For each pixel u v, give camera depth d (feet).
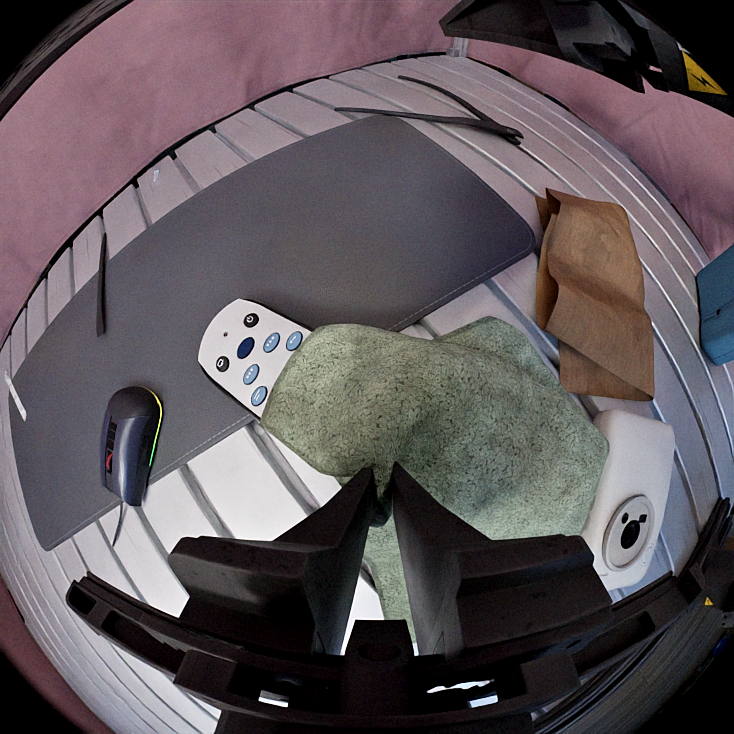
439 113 0.833
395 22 0.794
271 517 0.536
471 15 0.177
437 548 0.179
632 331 0.534
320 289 0.642
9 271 0.582
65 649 0.336
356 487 0.315
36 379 0.632
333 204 0.704
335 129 0.801
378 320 0.619
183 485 0.554
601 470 0.409
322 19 0.638
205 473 0.560
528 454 0.399
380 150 0.759
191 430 0.576
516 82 0.971
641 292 0.592
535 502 0.401
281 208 0.709
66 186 0.609
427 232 0.671
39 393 0.618
